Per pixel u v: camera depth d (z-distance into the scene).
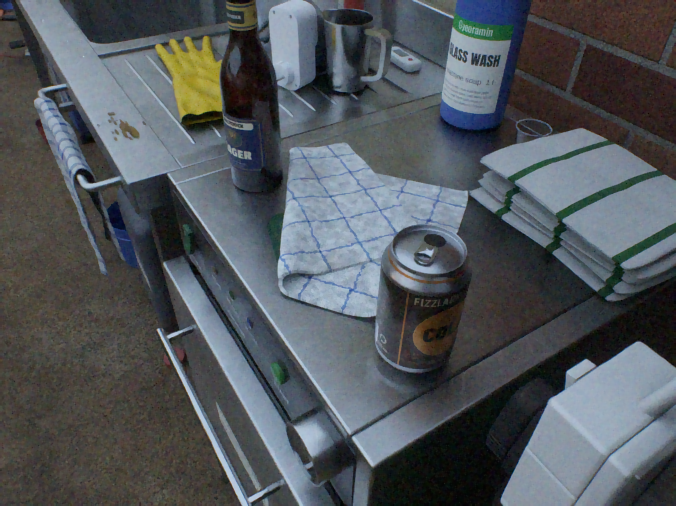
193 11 1.451
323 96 0.884
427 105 0.799
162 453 1.359
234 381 0.583
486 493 0.618
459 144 0.716
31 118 2.640
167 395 1.485
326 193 0.610
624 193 0.545
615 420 0.243
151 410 1.450
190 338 0.743
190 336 0.735
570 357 0.485
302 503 0.487
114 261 1.885
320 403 0.433
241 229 0.575
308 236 0.544
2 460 1.338
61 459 1.343
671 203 0.532
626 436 0.238
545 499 0.281
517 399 0.310
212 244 0.571
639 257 0.476
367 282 0.510
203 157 0.727
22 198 2.150
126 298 1.754
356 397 0.423
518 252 0.555
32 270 1.844
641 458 0.230
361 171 0.650
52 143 0.941
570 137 0.635
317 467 0.427
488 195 0.618
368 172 0.649
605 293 0.506
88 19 1.328
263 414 0.554
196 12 1.457
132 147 0.743
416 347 0.407
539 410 0.303
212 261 0.595
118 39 1.389
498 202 0.607
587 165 0.581
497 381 0.436
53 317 1.689
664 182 0.563
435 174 0.661
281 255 0.517
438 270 0.370
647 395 0.247
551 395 0.308
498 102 0.715
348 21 0.881
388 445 0.393
